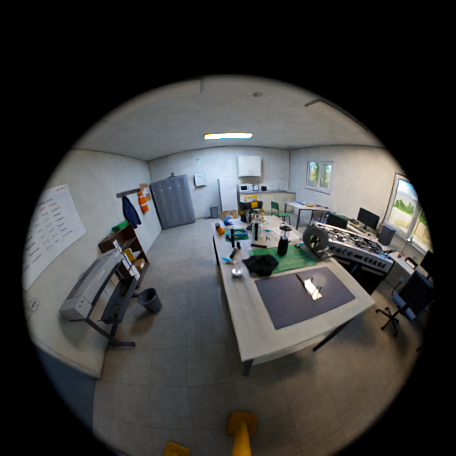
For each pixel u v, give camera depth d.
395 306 1.192
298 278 0.732
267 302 0.632
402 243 1.104
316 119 0.869
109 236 1.551
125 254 1.869
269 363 1.145
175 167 3.380
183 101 0.640
